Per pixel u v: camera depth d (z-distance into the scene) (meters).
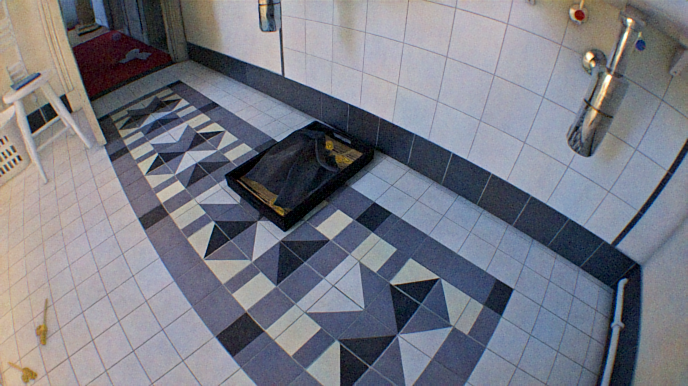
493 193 0.887
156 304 0.653
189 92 1.571
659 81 0.374
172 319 0.629
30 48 1.046
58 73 1.286
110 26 3.627
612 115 0.308
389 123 1.059
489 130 0.797
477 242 0.842
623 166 0.529
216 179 1.024
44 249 0.713
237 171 0.991
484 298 0.699
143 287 0.684
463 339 0.617
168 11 1.712
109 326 0.578
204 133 1.245
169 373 0.523
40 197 0.896
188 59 2.029
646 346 0.355
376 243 0.845
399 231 0.876
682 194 0.408
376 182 1.035
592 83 0.319
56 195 0.916
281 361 0.582
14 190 0.911
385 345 0.618
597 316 0.603
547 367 0.526
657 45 0.342
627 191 0.541
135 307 0.635
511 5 0.570
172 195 0.956
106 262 0.724
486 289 0.719
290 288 0.728
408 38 0.828
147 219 0.867
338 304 0.699
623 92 0.281
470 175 0.921
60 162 1.081
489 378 0.533
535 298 0.682
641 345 0.376
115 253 0.753
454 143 0.909
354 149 1.150
